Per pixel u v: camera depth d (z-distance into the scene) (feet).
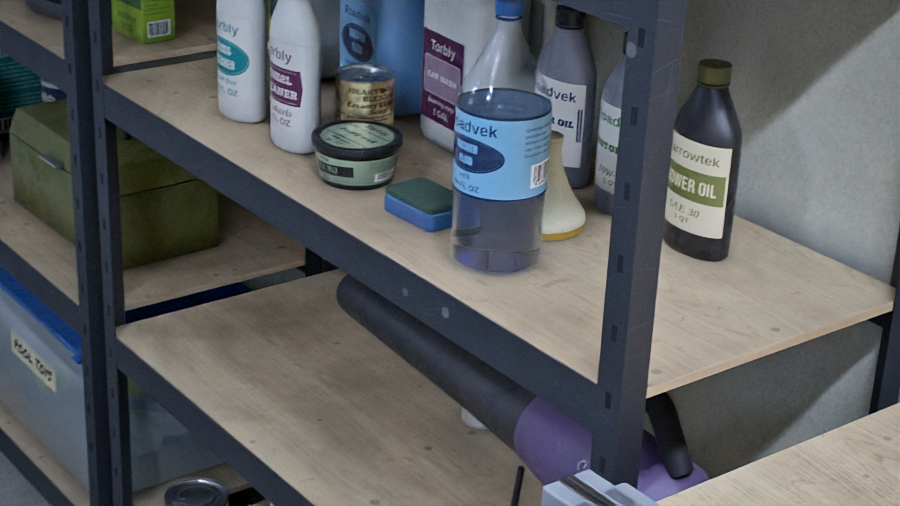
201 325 8.885
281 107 7.299
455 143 6.153
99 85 8.181
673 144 6.438
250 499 10.630
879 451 5.553
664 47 4.936
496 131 5.992
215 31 9.043
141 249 9.509
